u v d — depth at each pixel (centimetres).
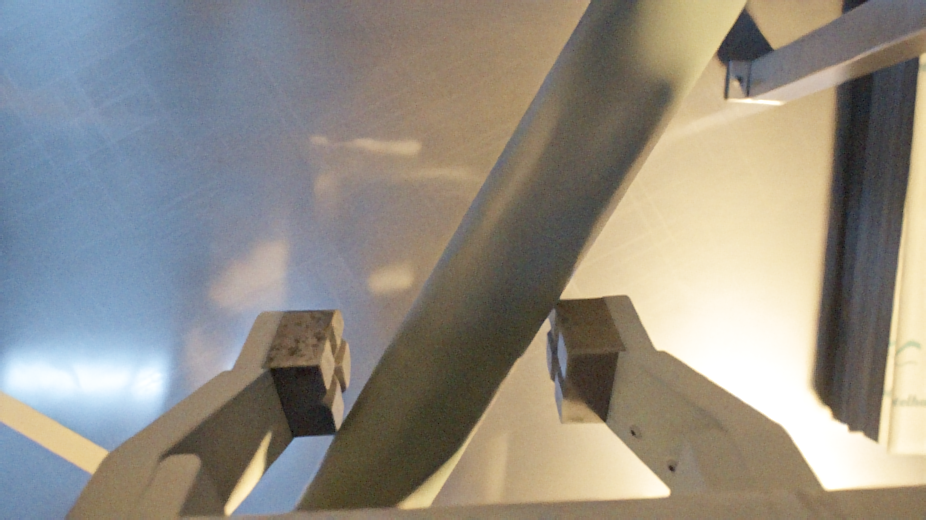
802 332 34.9
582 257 8.8
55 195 32.8
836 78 27.6
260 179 33.0
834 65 25.8
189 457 6.8
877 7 23.3
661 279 34.3
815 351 35.0
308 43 32.4
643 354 8.3
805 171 34.0
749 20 33.1
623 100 8.3
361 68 32.6
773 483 6.2
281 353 8.7
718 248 34.2
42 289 33.2
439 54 32.7
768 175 33.9
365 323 34.0
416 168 33.3
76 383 33.8
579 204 8.3
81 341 33.6
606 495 35.5
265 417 8.5
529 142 8.6
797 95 31.3
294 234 33.4
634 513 5.2
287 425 9.1
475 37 32.7
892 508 5.2
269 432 8.7
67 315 33.4
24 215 32.8
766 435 6.8
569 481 35.4
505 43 32.8
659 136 9.0
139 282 33.4
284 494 34.9
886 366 31.8
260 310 33.7
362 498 8.1
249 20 32.2
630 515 5.2
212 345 33.8
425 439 8.1
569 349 8.5
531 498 35.4
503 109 33.1
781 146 33.8
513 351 8.5
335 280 33.7
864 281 33.3
